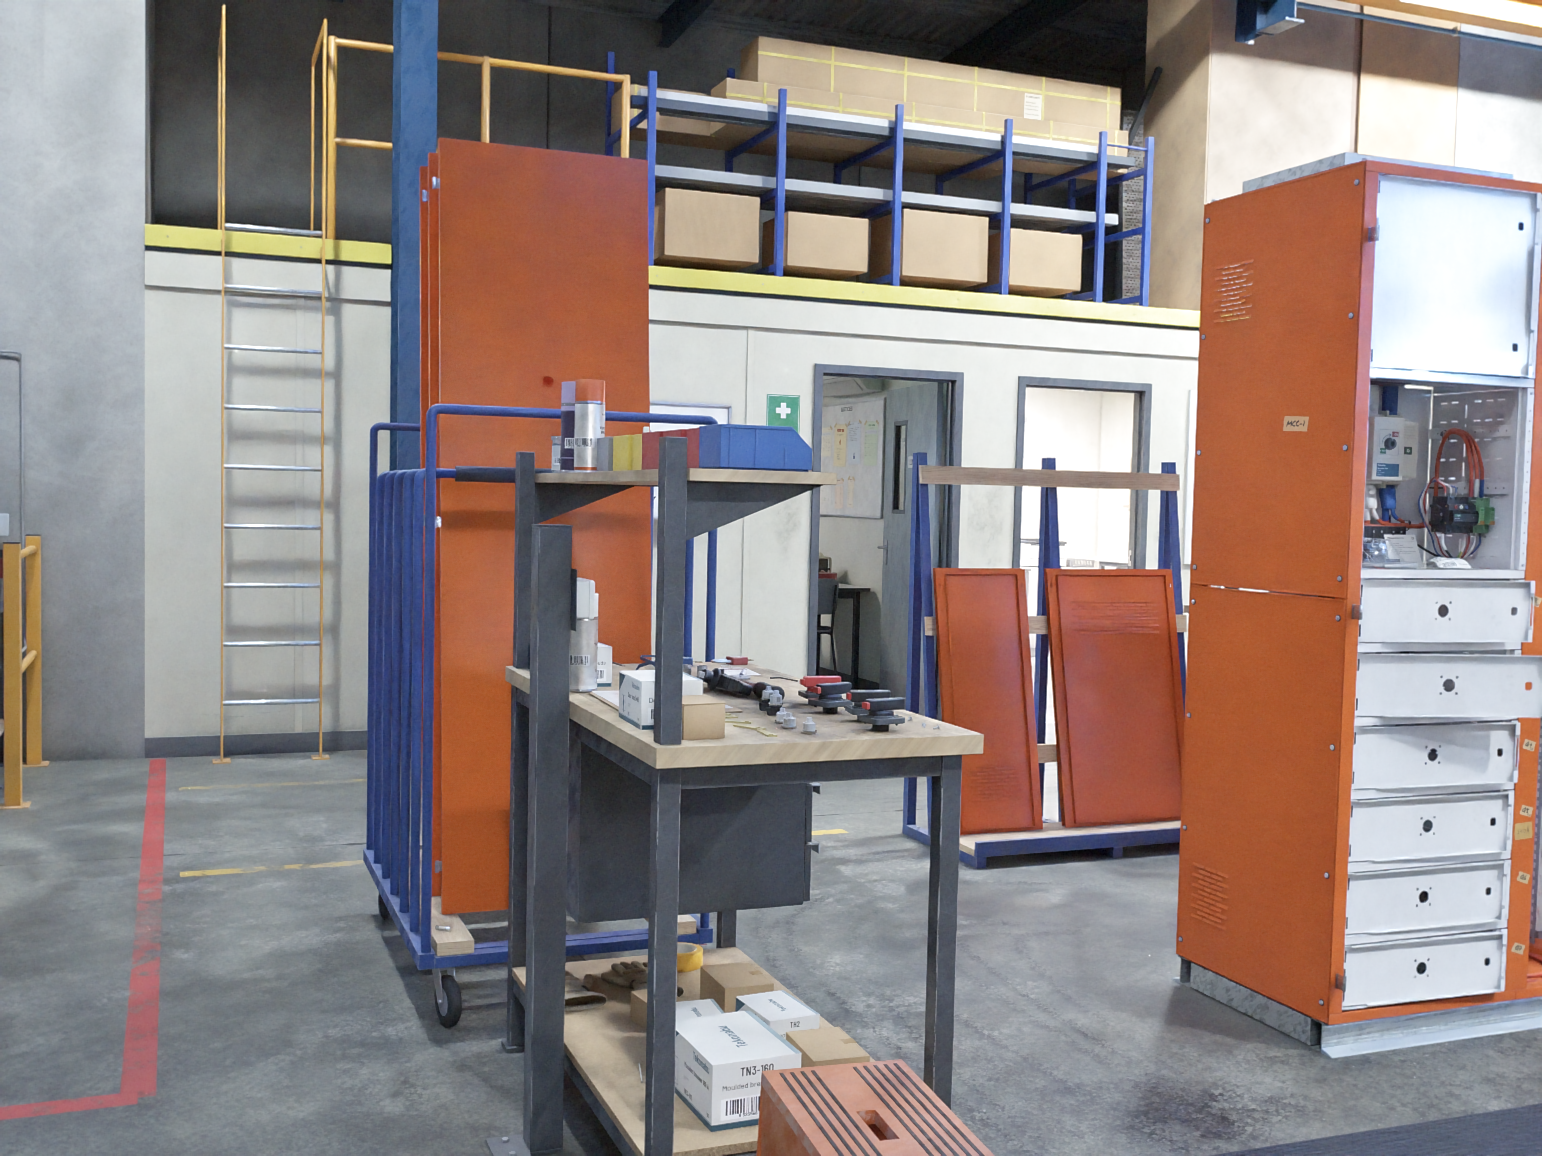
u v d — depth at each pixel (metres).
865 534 10.336
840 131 8.612
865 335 8.537
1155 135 9.821
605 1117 2.779
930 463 8.961
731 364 8.250
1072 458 13.623
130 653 7.212
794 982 4.105
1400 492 4.046
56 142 6.967
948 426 8.819
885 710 2.671
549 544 2.929
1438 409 4.048
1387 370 3.590
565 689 2.958
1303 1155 3.055
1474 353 3.689
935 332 8.681
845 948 4.429
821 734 2.617
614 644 4.091
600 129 11.848
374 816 4.508
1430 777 3.709
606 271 4.112
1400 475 3.899
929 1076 2.702
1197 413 4.102
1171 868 5.510
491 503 3.977
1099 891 5.155
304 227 11.076
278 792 6.514
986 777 5.762
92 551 7.125
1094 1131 3.170
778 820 3.264
